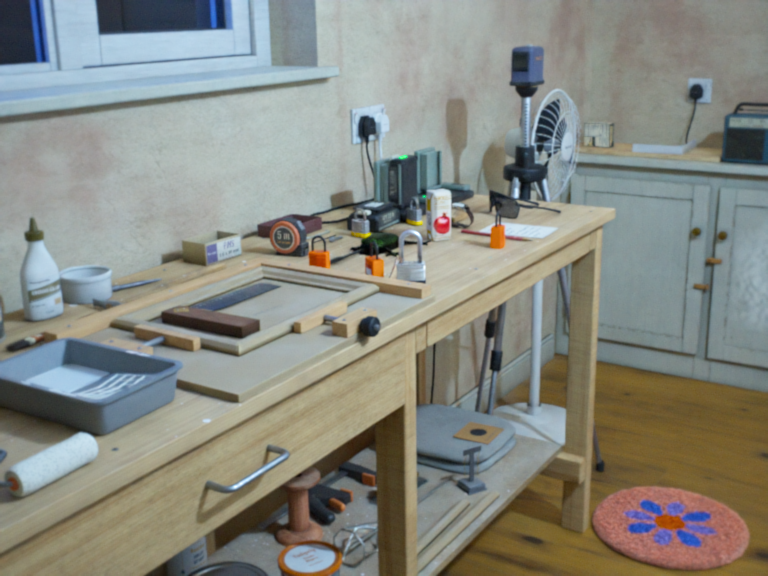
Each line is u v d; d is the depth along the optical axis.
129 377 1.225
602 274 3.601
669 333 3.516
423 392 2.706
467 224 2.172
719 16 3.425
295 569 1.684
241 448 1.243
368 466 2.378
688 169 3.307
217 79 1.928
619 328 3.613
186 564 1.775
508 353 3.427
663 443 3.016
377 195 2.262
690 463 2.882
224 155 2.026
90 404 1.098
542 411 3.165
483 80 2.972
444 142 2.818
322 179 2.333
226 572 1.663
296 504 2.026
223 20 2.222
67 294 1.630
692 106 3.554
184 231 1.956
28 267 1.520
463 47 2.835
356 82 2.397
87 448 1.041
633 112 3.679
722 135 3.522
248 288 1.653
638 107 3.664
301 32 2.256
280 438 1.312
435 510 2.165
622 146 3.584
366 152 2.443
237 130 2.049
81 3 1.851
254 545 2.037
